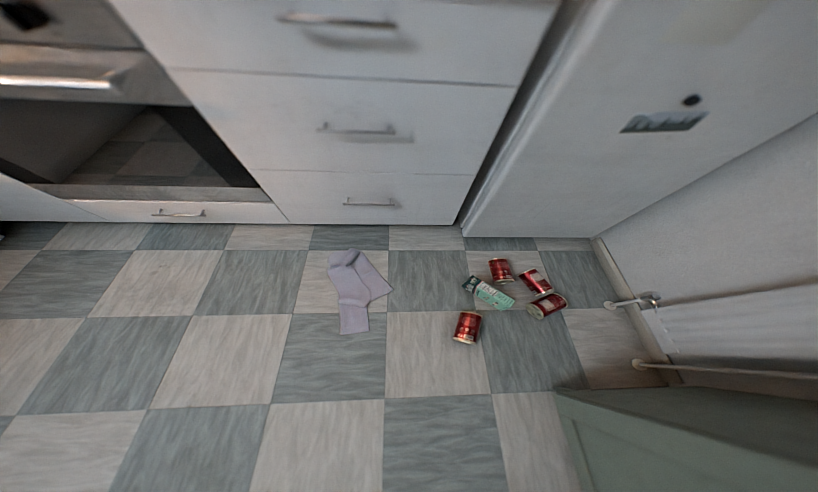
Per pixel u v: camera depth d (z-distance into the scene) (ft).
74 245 3.126
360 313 2.860
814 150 1.749
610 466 1.673
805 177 1.786
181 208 2.761
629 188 2.436
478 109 1.699
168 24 1.213
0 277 2.837
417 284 3.132
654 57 1.310
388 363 2.595
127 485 1.970
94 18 1.183
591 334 2.914
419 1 1.158
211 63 1.383
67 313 2.665
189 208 2.766
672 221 2.640
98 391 2.299
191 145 1.924
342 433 2.242
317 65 1.407
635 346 2.868
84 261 3.013
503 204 2.652
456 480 2.114
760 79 1.438
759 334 1.767
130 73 1.419
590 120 1.673
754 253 2.036
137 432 2.154
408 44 1.322
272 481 2.037
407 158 2.123
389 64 1.413
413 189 2.545
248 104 1.619
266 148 1.975
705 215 2.360
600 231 3.375
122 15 1.176
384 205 2.635
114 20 1.192
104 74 1.420
